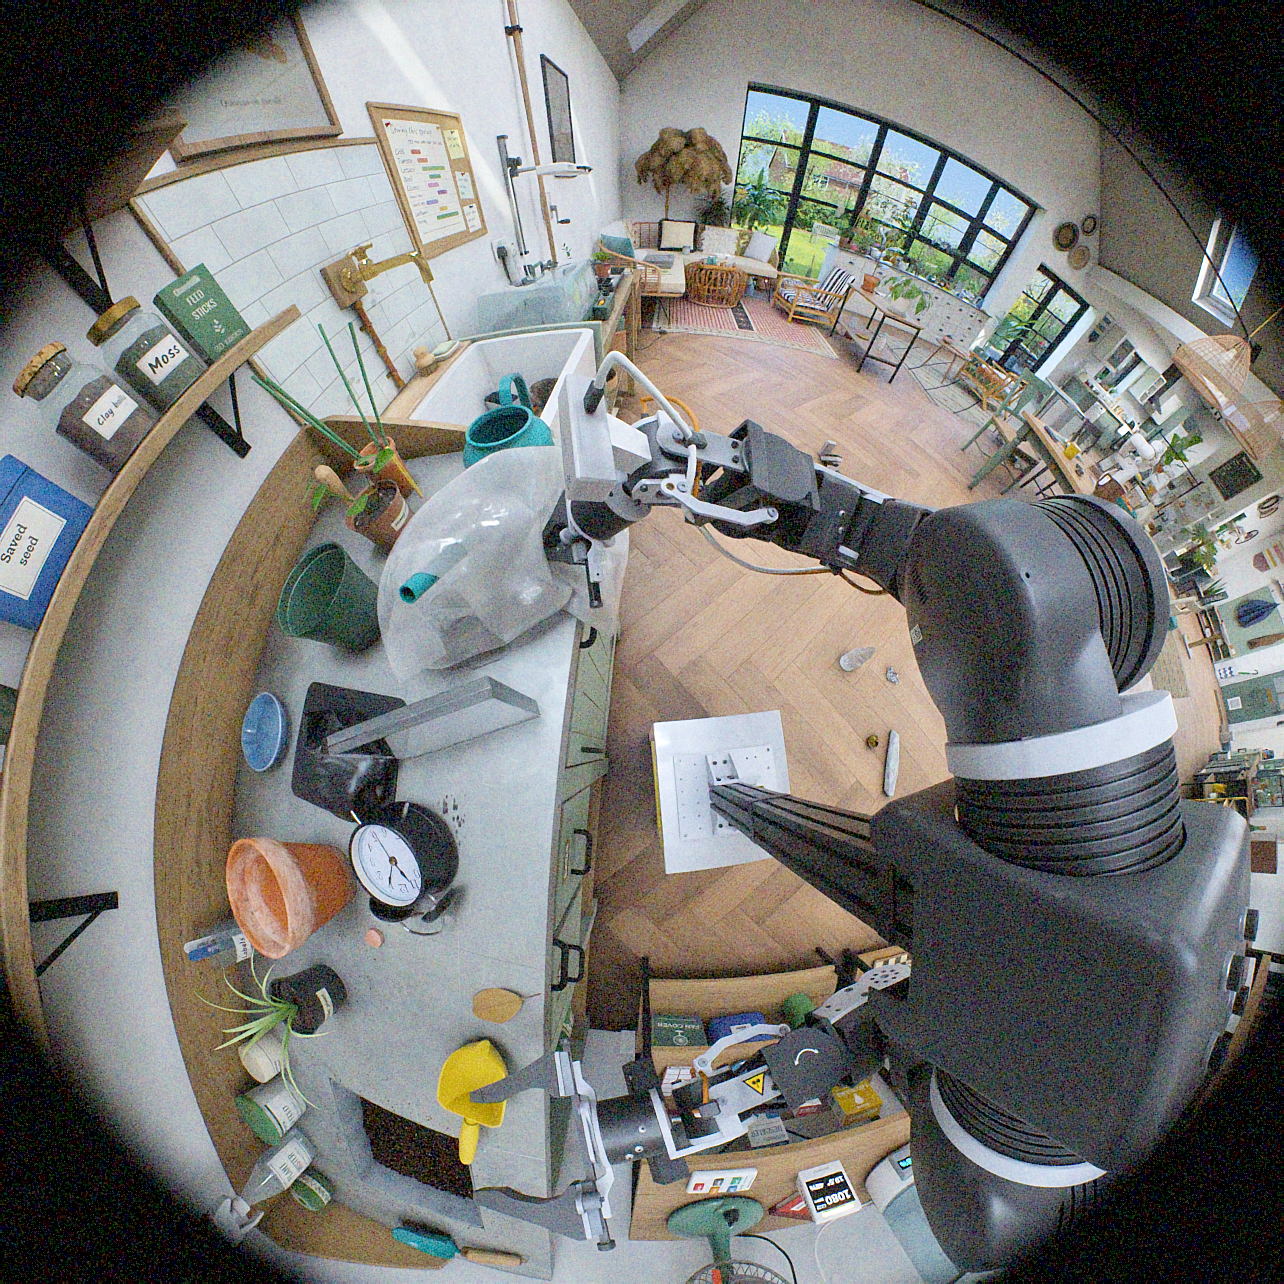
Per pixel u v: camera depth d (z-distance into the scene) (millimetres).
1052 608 58
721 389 1926
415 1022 215
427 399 586
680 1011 738
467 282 666
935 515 103
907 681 1264
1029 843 59
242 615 330
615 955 937
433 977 243
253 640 355
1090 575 53
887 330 2839
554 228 1030
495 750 338
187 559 229
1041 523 63
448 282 591
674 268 2105
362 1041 188
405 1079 173
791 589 1405
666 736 756
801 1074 121
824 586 1412
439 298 591
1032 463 1364
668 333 2272
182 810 196
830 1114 342
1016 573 65
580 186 1074
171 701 209
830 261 2467
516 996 238
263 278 161
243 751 297
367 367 470
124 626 142
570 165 466
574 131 668
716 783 648
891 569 171
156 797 163
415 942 258
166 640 207
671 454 207
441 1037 211
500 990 243
